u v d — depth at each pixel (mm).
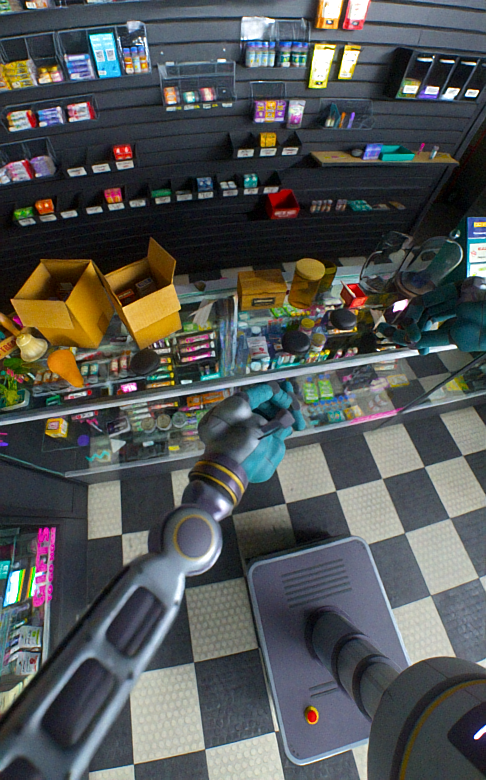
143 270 670
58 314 564
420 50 1120
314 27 1069
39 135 1258
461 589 1121
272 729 898
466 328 444
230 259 2252
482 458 1445
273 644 850
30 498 924
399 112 1447
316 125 1462
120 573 270
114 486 1401
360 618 882
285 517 1320
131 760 848
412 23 1107
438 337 501
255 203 1850
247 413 395
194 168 1574
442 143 1646
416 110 1446
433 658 404
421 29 1129
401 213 2111
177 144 1440
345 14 1060
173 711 928
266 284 714
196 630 1074
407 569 1177
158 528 281
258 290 706
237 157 1449
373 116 1453
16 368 645
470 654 994
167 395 635
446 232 2745
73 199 1577
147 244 1979
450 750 264
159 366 651
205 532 282
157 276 657
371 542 1246
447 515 1295
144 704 938
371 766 332
